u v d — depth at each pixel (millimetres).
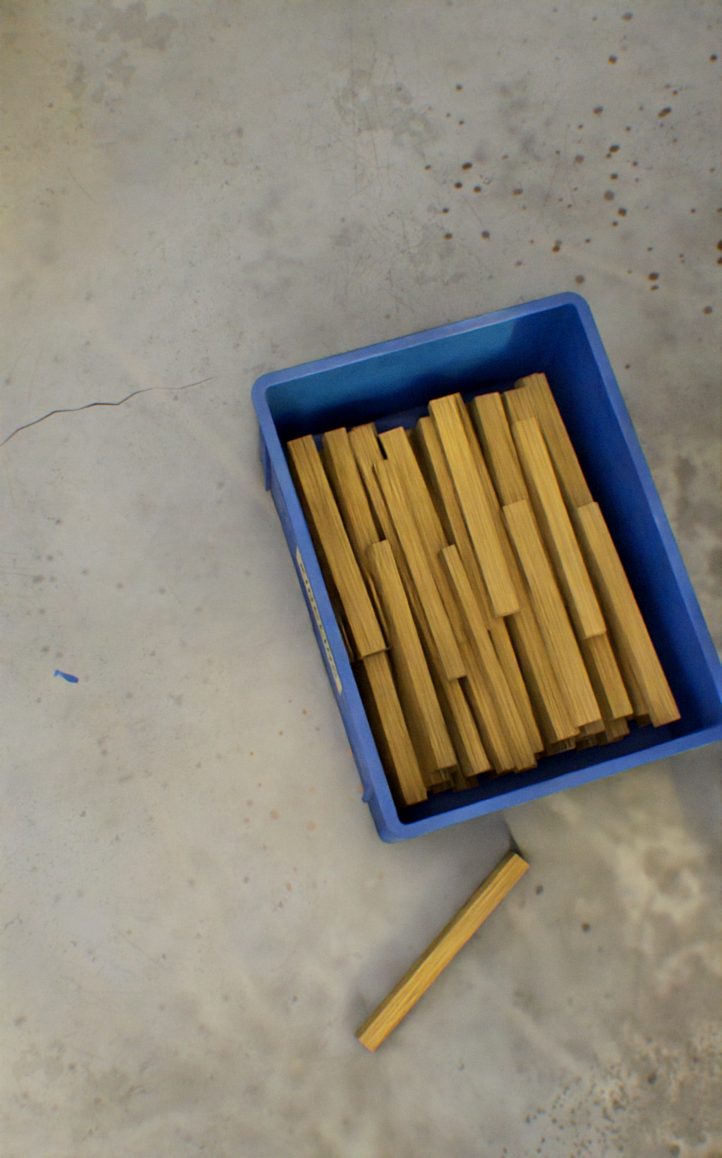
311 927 1312
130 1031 1284
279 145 1484
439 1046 1295
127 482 1395
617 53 1529
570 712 1275
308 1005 1297
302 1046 1289
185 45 1503
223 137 1482
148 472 1399
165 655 1360
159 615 1368
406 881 1326
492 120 1503
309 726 1353
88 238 1449
